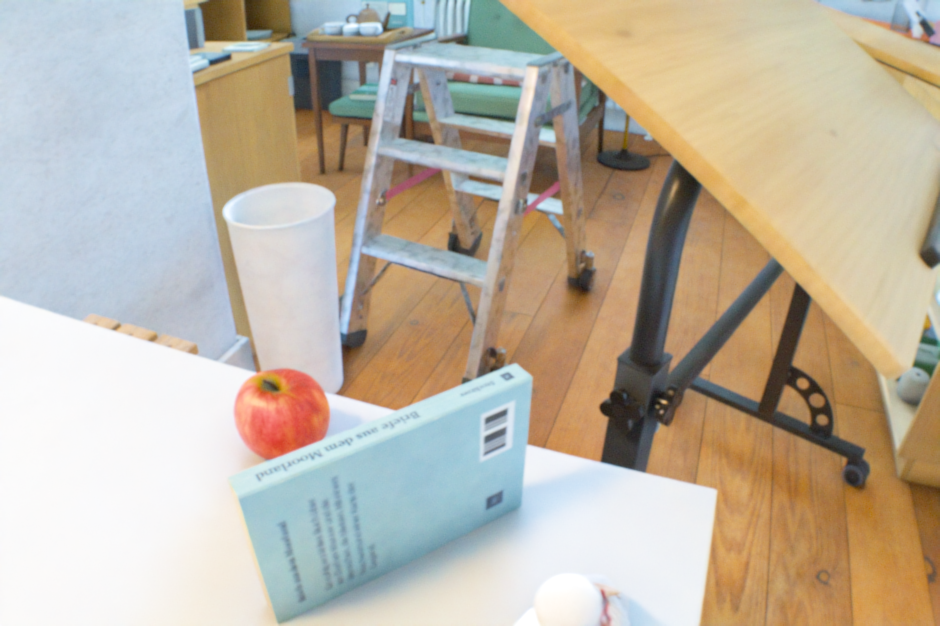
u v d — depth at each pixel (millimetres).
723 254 2391
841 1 2870
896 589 1179
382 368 1803
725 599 1192
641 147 3395
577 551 418
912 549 1260
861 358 1849
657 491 461
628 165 3098
